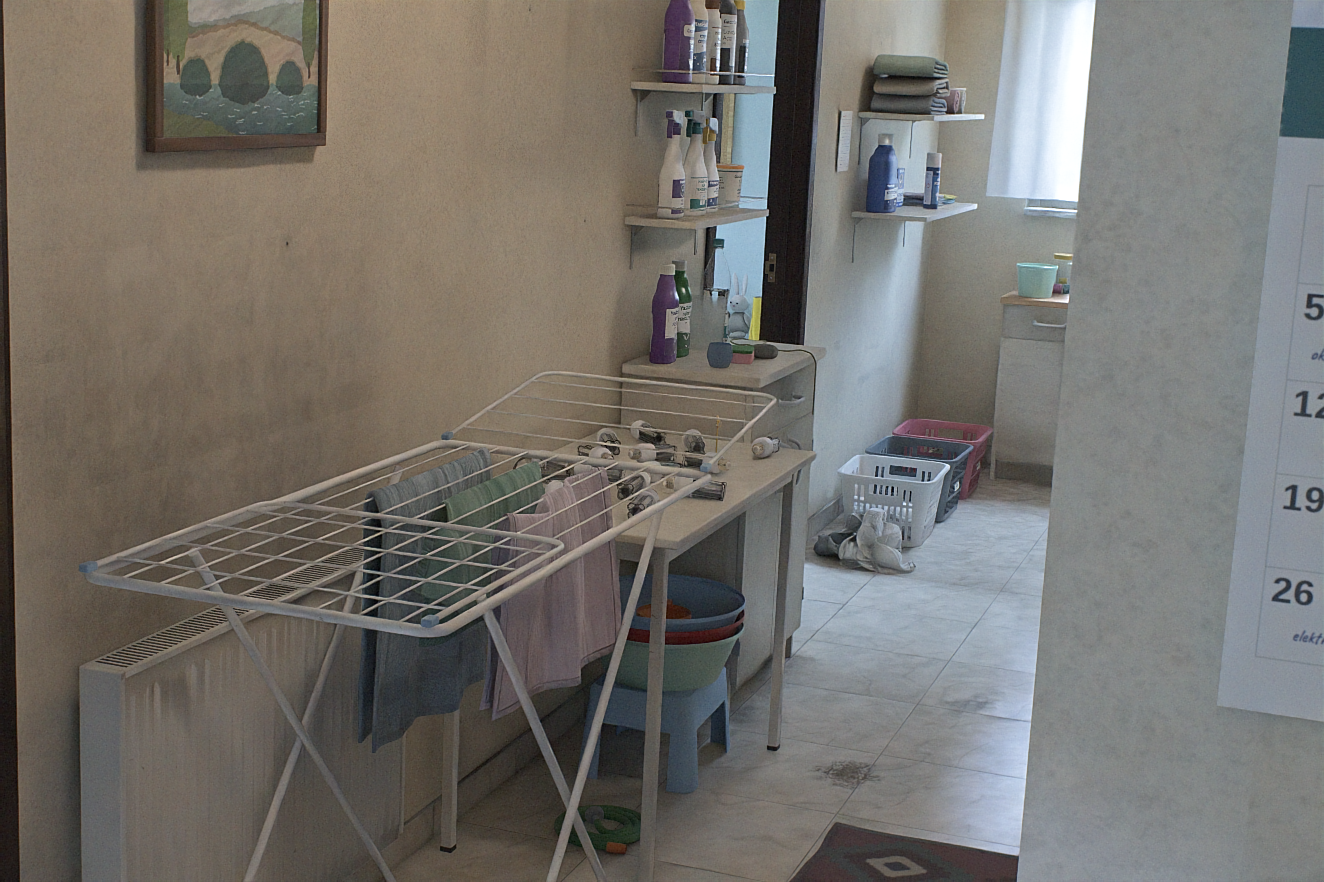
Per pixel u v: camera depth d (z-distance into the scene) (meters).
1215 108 0.686
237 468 3.139
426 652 3.335
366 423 3.545
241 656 3.029
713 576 4.778
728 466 4.176
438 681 3.353
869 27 6.787
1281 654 0.700
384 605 3.137
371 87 3.423
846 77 6.562
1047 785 0.749
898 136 7.406
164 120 2.812
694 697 4.339
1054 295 7.891
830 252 6.619
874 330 7.385
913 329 8.069
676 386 3.905
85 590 2.785
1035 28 7.893
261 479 3.214
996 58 7.969
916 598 6.045
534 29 4.064
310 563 2.657
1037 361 7.759
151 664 2.791
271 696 3.135
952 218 8.146
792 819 4.202
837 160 6.544
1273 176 0.682
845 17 6.462
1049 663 0.741
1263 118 0.680
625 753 4.557
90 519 2.777
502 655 2.710
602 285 4.604
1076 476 0.725
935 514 6.920
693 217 4.788
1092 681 0.736
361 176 3.424
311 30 3.173
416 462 3.760
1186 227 0.696
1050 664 0.741
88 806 2.780
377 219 3.498
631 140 4.681
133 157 2.779
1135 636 0.727
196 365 2.992
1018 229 8.054
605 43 4.451
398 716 3.224
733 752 4.598
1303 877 0.720
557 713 4.608
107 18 2.686
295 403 3.293
